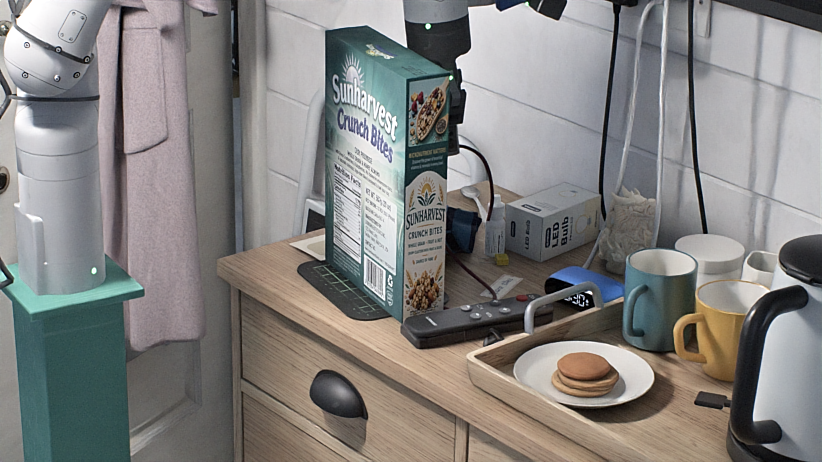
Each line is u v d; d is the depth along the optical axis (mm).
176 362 3049
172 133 2680
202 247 3037
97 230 2090
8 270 2091
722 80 2185
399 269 2076
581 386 1922
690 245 2141
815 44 2063
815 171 2109
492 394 1942
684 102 2243
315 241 2311
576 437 1850
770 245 2191
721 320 1933
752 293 1998
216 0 2653
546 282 2152
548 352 2004
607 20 2311
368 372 2091
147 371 2980
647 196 2334
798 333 1729
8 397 2678
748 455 1787
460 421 1974
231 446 3259
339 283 2200
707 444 1849
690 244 2144
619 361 1993
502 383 1919
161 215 2724
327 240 2240
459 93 2102
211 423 3183
